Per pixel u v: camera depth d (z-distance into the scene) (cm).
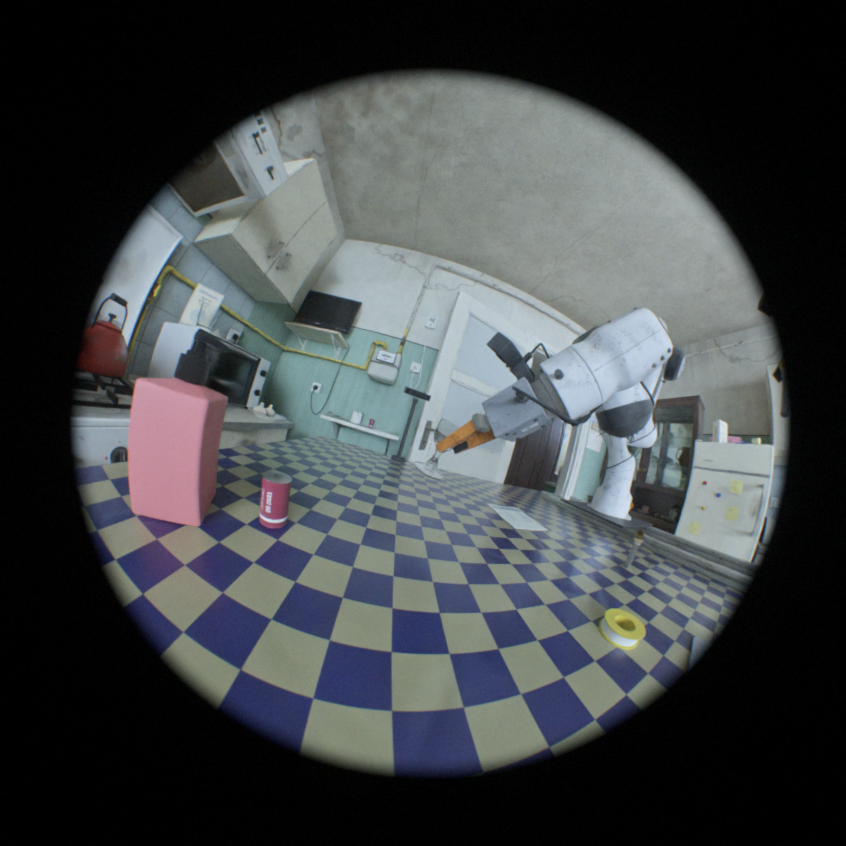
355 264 131.0
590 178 34.1
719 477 38.2
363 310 132.3
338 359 129.8
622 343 14.1
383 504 33.3
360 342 132.1
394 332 135.6
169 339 29.2
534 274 126.8
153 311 22.4
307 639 6.4
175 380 8.3
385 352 119.2
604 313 128.3
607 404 22.4
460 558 22.0
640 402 18.7
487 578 18.4
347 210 95.9
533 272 125.1
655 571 16.6
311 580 11.6
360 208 94.5
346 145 39.9
